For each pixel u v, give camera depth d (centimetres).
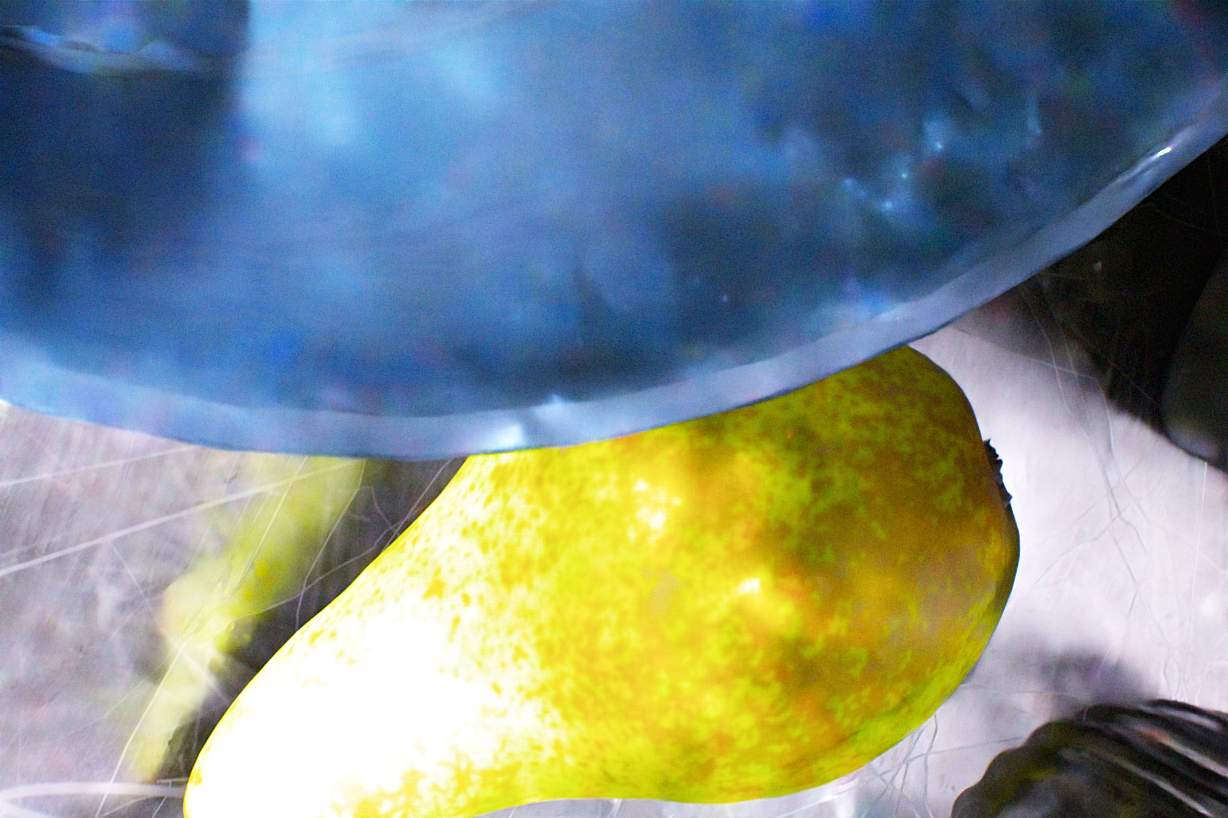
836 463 37.3
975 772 45.6
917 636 37.6
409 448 29.3
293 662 39.3
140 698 40.3
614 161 34.5
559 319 31.2
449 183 34.3
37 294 29.1
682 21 36.2
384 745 38.6
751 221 32.7
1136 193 31.8
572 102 35.5
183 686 40.5
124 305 29.7
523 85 35.7
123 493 39.6
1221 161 45.0
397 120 35.2
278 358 29.4
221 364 28.9
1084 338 44.8
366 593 39.1
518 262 32.6
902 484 37.5
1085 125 32.2
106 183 33.1
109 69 34.6
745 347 30.5
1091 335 44.8
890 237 31.8
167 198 33.2
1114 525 45.6
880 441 37.6
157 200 33.1
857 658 37.3
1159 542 46.0
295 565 40.7
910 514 37.4
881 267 31.3
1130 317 45.0
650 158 34.4
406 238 33.2
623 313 31.2
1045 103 32.8
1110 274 44.7
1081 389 44.9
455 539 38.6
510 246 33.0
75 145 33.6
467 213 33.7
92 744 40.1
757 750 37.7
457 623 38.3
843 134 33.8
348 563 41.0
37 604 39.5
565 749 38.3
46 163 33.0
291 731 39.0
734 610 36.8
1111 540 45.7
